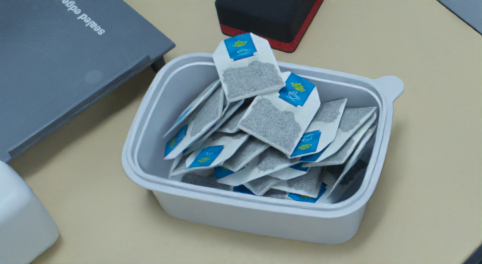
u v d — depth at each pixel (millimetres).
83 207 664
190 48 755
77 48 707
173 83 665
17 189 582
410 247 647
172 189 600
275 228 636
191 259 639
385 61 749
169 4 784
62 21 723
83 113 714
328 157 623
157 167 658
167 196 628
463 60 750
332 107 656
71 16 727
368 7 785
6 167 594
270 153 644
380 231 654
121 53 704
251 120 627
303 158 631
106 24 722
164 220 658
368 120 644
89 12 729
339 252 644
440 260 641
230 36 761
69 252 642
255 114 630
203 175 658
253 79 641
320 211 591
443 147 698
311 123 648
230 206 618
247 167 642
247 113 630
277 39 740
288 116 636
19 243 601
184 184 597
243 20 736
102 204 665
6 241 589
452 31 769
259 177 651
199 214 641
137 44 710
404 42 761
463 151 696
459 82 736
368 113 639
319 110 659
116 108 717
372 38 764
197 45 757
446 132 707
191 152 651
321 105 663
